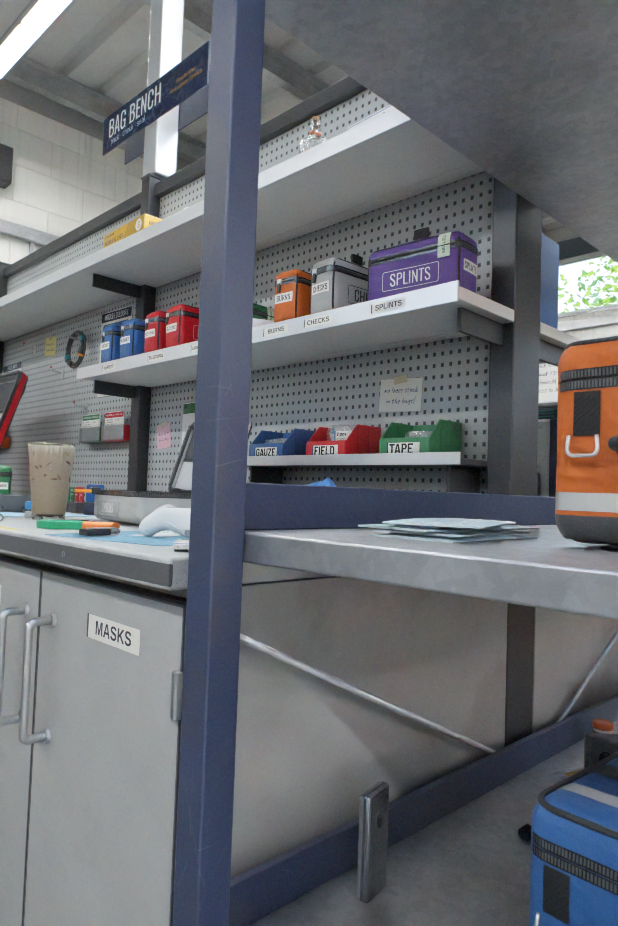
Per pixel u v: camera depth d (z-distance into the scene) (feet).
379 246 4.851
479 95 2.824
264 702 2.526
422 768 3.233
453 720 3.424
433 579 1.653
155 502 3.881
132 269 6.438
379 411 4.759
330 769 2.778
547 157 3.312
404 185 4.498
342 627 2.836
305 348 4.816
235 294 2.148
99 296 7.397
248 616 2.474
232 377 2.137
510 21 2.381
